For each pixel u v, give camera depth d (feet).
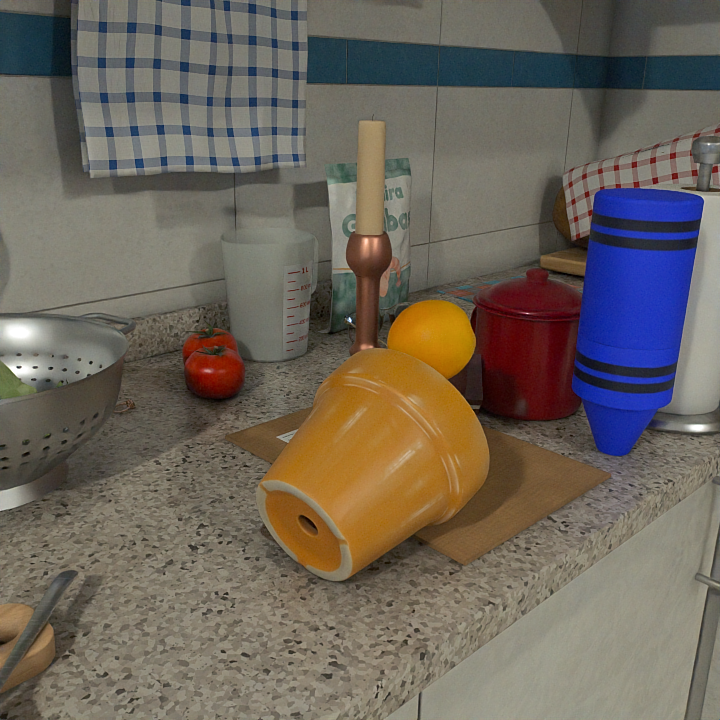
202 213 3.406
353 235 2.754
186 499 2.219
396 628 1.716
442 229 4.544
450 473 1.842
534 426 2.749
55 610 1.751
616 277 2.290
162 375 3.136
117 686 1.538
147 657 1.615
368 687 1.548
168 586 1.839
